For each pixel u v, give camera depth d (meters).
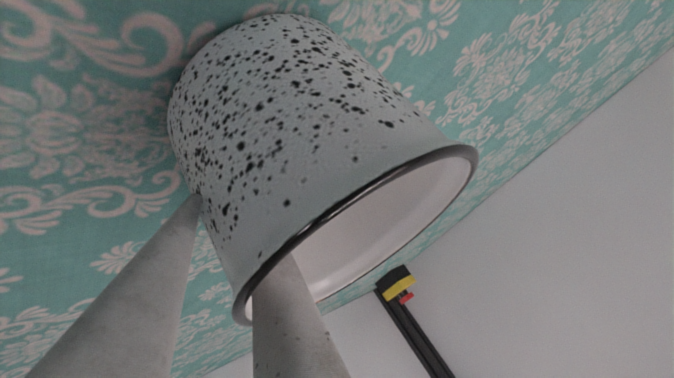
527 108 0.358
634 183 0.568
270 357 0.067
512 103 0.317
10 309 0.154
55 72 0.088
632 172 0.569
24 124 0.094
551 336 0.662
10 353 0.183
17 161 0.102
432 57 0.181
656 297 0.554
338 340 0.747
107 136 0.112
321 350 0.067
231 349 0.507
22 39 0.079
